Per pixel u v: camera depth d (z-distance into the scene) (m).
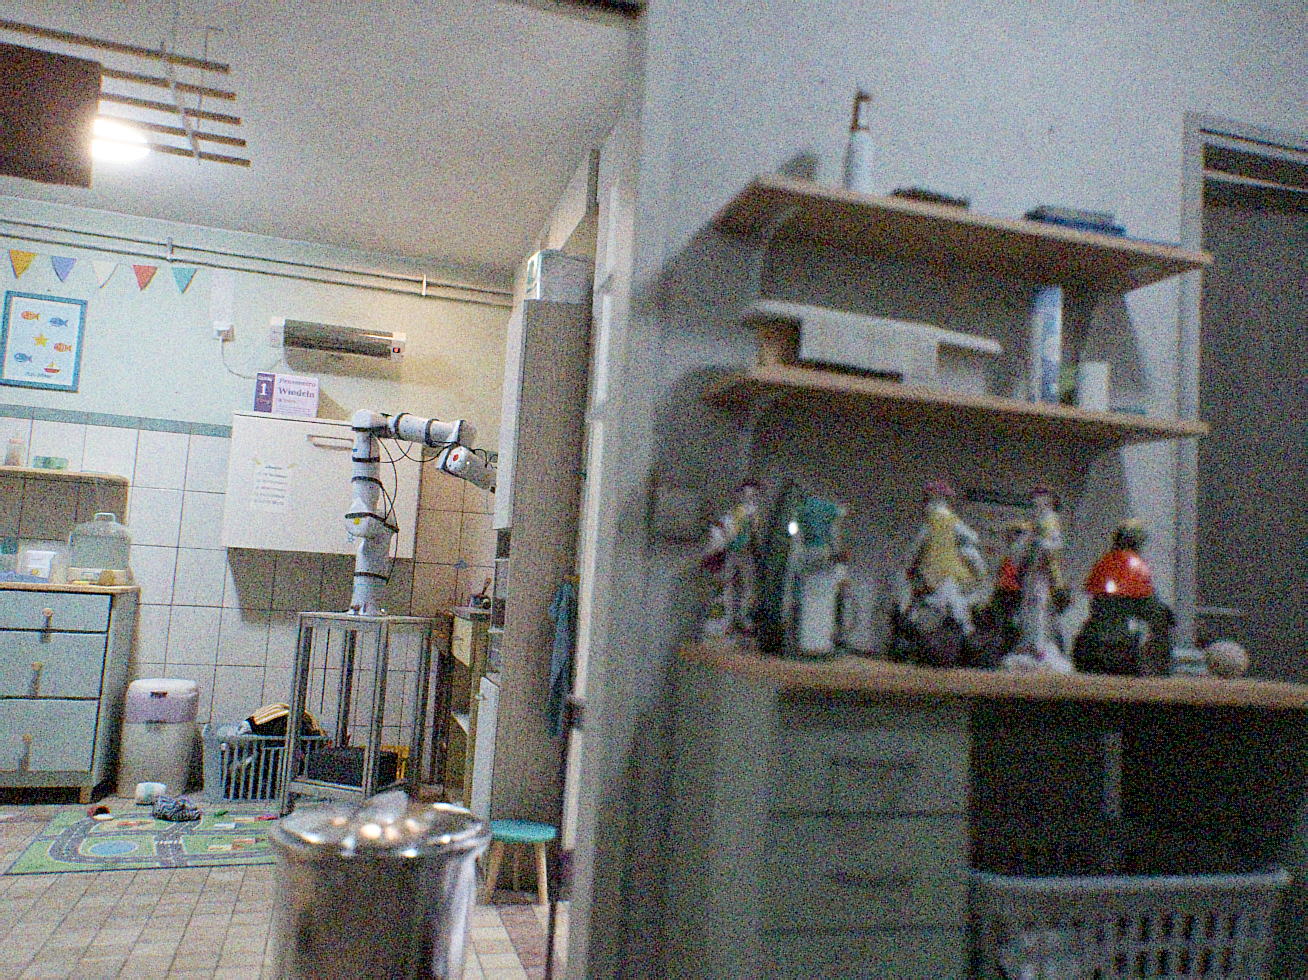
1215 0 2.227
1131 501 2.075
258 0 2.817
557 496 3.449
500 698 3.346
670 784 1.758
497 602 3.688
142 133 3.751
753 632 1.519
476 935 2.846
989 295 2.014
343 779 3.975
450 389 5.005
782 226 1.824
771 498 1.850
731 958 1.433
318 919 1.871
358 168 3.931
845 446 1.901
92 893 3.035
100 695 4.189
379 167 3.907
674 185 1.840
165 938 2.706
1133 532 1.610
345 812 2.011
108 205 4.546
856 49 1.967
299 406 4.641
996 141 2.044
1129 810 1.969
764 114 1.901
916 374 1.774
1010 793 1.947
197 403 4.673
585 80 3.131
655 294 1.802
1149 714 1.941
